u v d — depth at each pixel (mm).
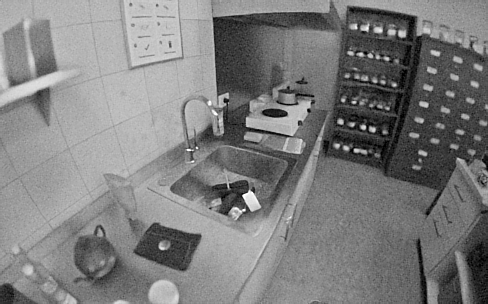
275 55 2047
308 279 1315
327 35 2272
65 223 593
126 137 800
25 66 304
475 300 520
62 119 543
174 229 669
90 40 548
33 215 489
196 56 1048
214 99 1303
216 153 1171
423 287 1060
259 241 633
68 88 534
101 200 725
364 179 2283
